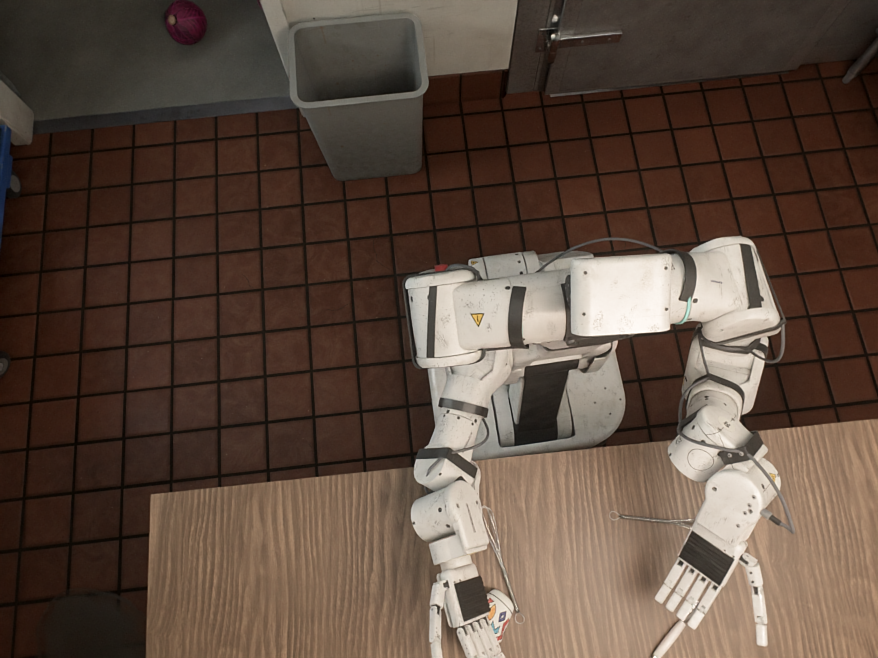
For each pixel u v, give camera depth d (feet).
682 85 8.015
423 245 7.410
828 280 7.259
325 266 7.342
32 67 8.144
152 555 3.954
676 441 3.335
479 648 3.293
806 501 4.025
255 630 3.829
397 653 3.789
